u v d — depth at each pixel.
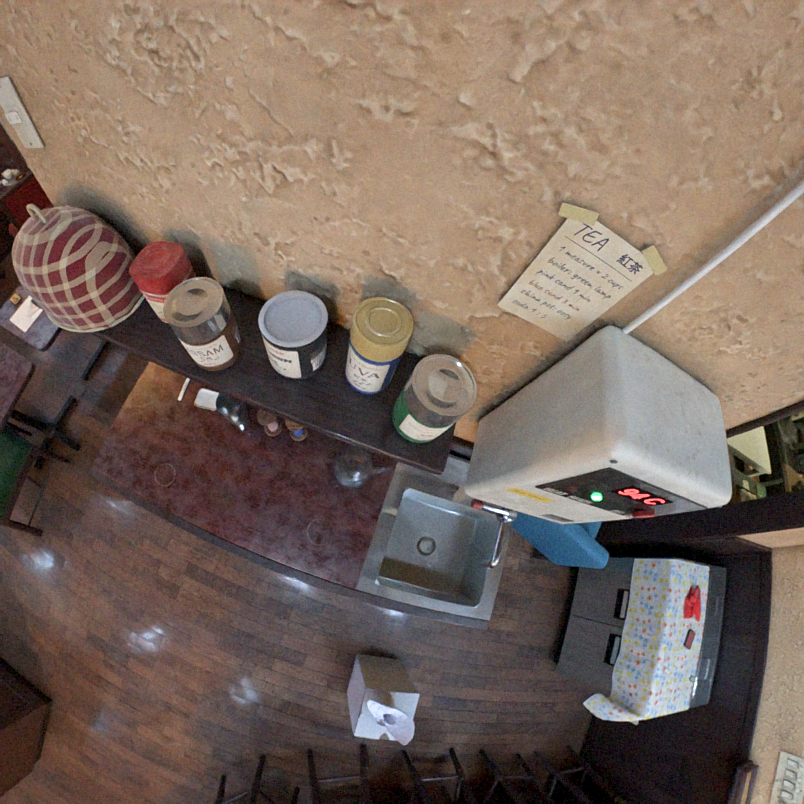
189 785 0.808
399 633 1.418
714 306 0.228
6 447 0.942
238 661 1.199
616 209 0.204
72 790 0.558
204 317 0.328
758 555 0.916
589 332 0.336
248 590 1.360
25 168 1.408
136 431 0.773
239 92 0.195
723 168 0.130
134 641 1.094
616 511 0.372
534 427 0.389
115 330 0.409
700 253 0.195
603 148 0.167
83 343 1.617
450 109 0.183
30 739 0.552
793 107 0.069
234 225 0.353
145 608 1.184
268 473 0.820
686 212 0.174
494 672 1.396
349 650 1.338
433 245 0.309
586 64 0.122
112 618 1.106
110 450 0.732
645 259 0.224
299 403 0.431
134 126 0.227
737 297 0.205
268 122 0.221
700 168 0.141
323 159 0.249
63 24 0.106
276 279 0.433
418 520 1.004
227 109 0.211
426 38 0.139
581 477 0.298
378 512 0.841
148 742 0.865
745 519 0.782
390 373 0.412
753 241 0.157
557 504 0.431
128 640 1.086
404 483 0.886
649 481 0.261
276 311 0.376
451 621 0.755
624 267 0.241
